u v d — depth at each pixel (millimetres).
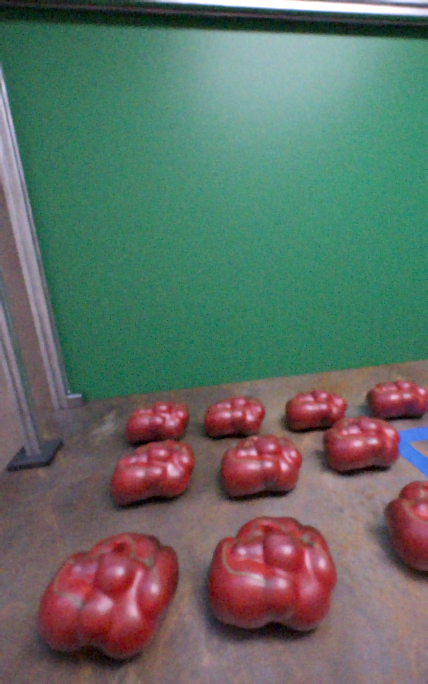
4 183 513
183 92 546
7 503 376
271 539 236
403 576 262
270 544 234
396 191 653
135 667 213
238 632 229
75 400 630
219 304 655
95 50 511
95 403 645
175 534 317
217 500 359
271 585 214
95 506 362
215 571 234
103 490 387
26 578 281
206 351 678
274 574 220
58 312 608
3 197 677
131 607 213
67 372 641
